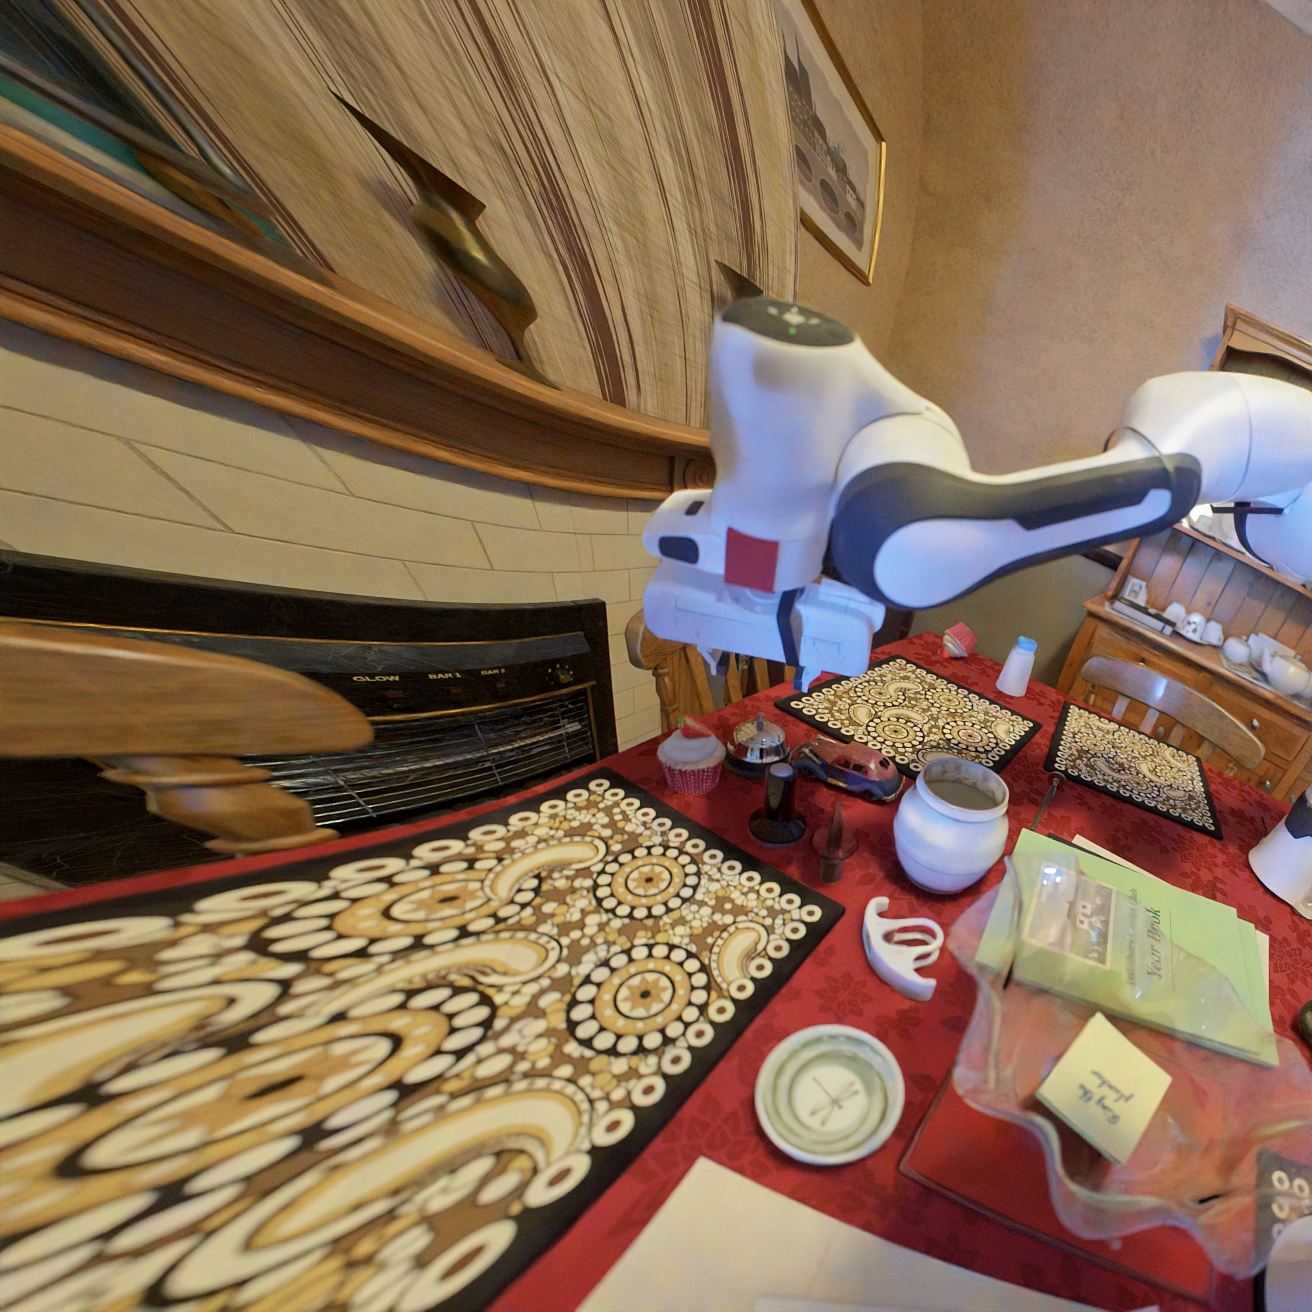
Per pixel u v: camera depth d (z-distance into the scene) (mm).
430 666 660
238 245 471
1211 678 1611
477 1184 204
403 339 517
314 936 253
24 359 509
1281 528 440
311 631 599
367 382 568
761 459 254
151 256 499
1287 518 428
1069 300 1504
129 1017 225
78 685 285
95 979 233
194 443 545
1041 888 539
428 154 589
